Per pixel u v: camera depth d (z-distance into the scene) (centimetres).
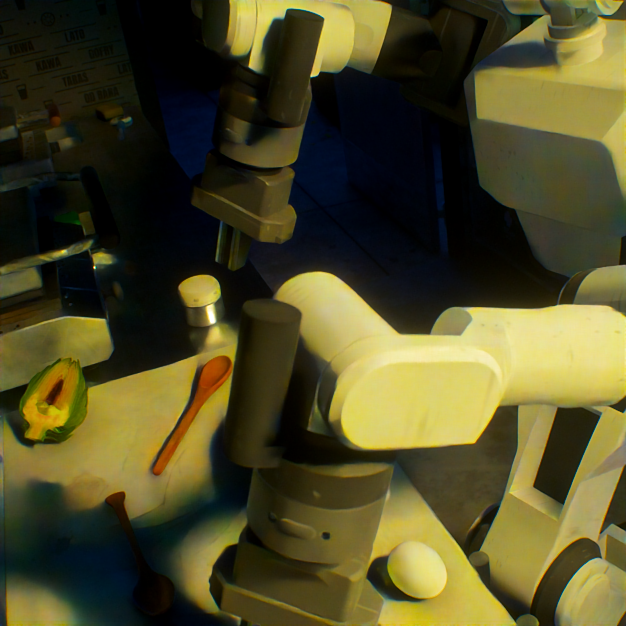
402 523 74.1
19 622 69.7
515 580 103.5
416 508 75.6
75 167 200.0
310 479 45.7
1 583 76.0
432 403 43.7
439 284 303.6
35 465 90.4
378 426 43.0
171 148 524.8
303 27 65.6
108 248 105.0
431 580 63.5
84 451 91.5
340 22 71.1
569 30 76.2
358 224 366.4
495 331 47.0
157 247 145.1
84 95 246.6
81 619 69.2
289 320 43.3
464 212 312.7
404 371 42.1
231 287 126.1
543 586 100.3
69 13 234.8
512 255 295.8
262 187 76.9
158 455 88.8
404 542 66.9
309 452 46.0
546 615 101.2
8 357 103.3
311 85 561.6
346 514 46.7
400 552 65.6
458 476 208.9
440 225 352.0
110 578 73.2
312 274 50.9
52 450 92.5
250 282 126.6
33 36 234.1
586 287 59.7
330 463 45.7
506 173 87.2
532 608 101.5
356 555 48.8
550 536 101.3
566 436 106.3
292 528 47.0
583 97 75.3
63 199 178.6
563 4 74.8
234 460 46.2
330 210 386.5
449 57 94.9
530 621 74.9
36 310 104.3
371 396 41.9
